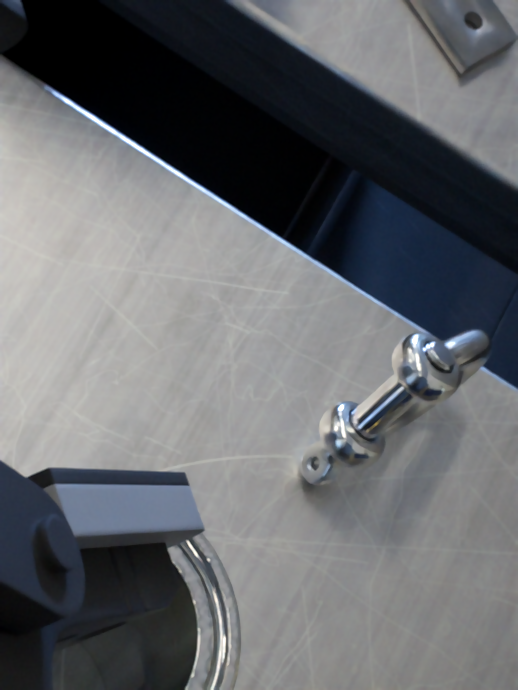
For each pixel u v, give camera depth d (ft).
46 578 0.420
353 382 1.255
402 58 1.362
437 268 4.028
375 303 1.283
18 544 0.413
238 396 1.224
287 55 1.358
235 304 1.248
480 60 1.370
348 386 1.253
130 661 1.042
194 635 0.819
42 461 1.165
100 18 3.963
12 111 1.246
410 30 1.373
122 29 3.971
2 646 0.419
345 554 1.207
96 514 0.474
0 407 1.169
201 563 0.829
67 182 1.240
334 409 1.169
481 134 1.361
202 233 1.259
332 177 3.841
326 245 3.961
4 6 0.571
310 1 1.354
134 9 1.411
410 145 1.378
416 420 1.260
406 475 1.242
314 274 1.275
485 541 1.243
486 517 1.250
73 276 1.217
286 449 1.221
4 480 0.419
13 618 0.416
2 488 0.417
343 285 1.279
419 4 1.373
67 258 1.220
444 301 4.004
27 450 1.164
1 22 0.582
